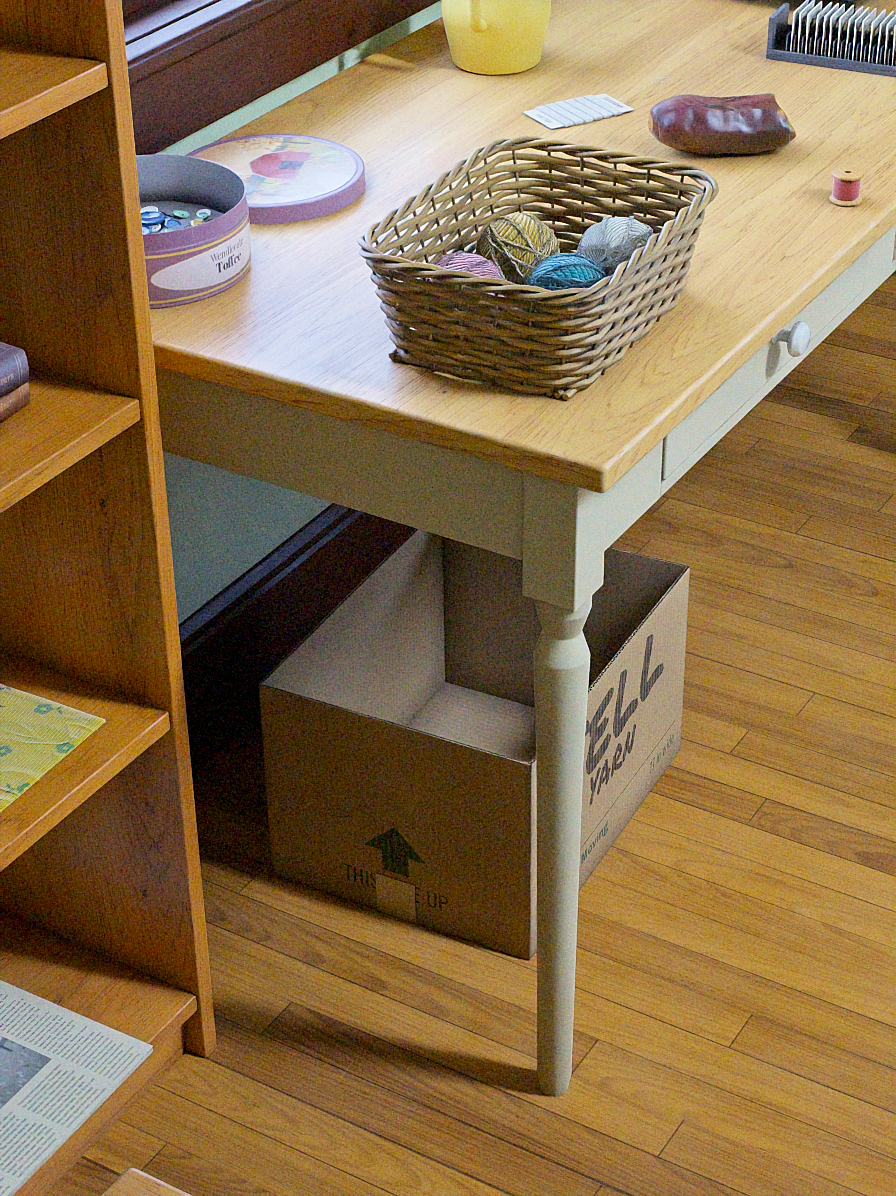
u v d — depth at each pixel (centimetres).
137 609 203.1
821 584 304.0
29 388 188.5
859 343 363.8
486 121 242.2
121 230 182.1
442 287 186.4
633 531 316.1
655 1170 217.3
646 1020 234.5
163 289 203.6
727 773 269.5
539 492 187.9
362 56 263.7
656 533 315.5
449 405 188.5
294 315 203.1
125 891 224.2
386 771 238.1
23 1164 206.6
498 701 281.6
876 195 224.3
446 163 232.5
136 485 195.4
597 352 187.7
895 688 283.7
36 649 213.4
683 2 274.2
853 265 230.2
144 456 193.2
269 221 220.0
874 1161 218.0
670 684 263.1
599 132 239.2
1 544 208.8
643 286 192.3
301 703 239.0
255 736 276.8
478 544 196.4
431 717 278.9
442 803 236.5
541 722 200.9
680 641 262.6
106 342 189.0
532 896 237.9
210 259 204.5
